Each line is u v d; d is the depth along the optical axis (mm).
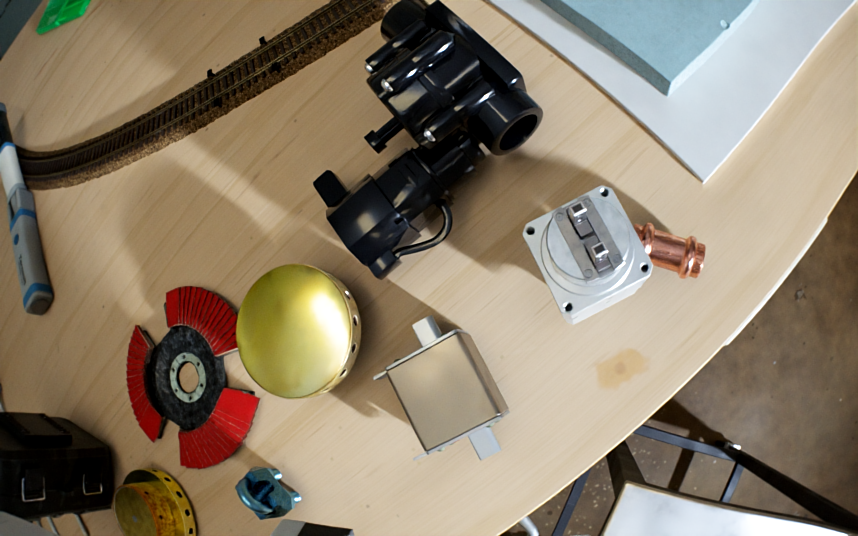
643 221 276
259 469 291
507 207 299
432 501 286
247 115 365
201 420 331
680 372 258
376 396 305
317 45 351
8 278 453
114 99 425
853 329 1035
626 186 281
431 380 267
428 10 267
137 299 372
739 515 375
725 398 1142
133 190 392
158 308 364
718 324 255
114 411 367
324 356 280
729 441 1119
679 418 1172
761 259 252
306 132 347
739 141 260
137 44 430
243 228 350
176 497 322
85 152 420
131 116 410
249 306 299
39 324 417
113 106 423
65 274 410
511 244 296
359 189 282
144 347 348
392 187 278
